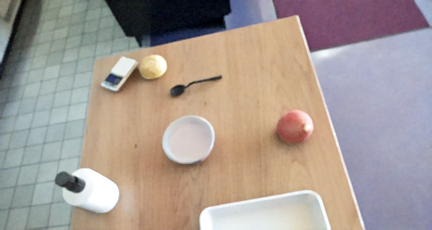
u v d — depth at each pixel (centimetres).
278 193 53.8
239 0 211.3
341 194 51.3
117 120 69.7
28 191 176.0
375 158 140.8
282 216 51.4
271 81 65.2
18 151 192.0
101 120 70.8
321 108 59.6
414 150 138.6
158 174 60.9
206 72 70.4
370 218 129.7
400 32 169.0
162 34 212.8
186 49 75.3
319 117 58.8
